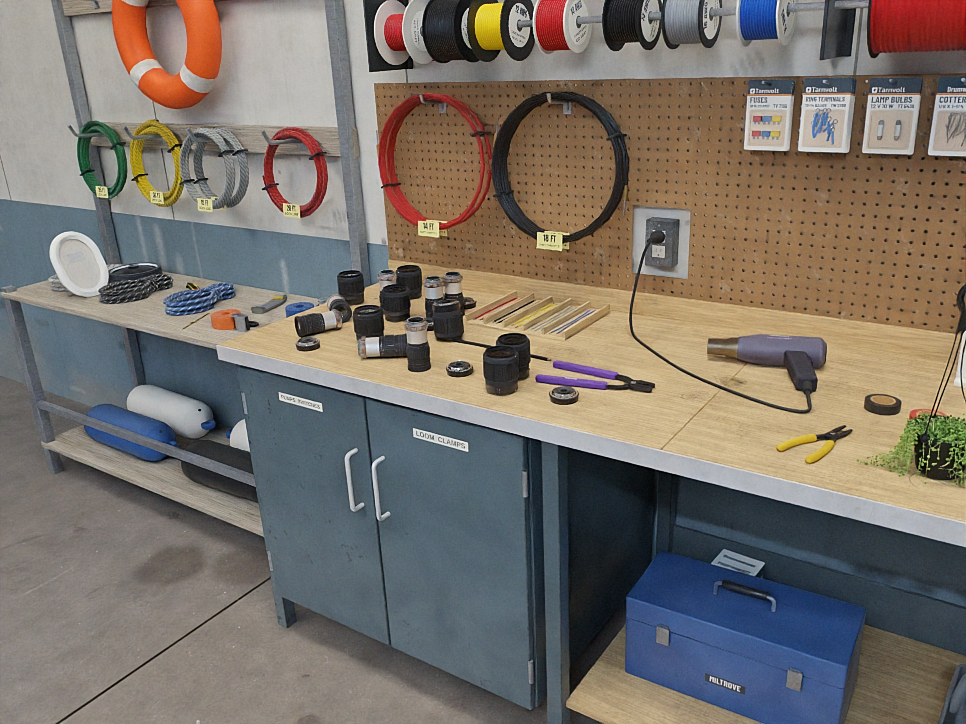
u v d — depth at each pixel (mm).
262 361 2081
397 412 1885
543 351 2004
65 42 3223
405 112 2414
